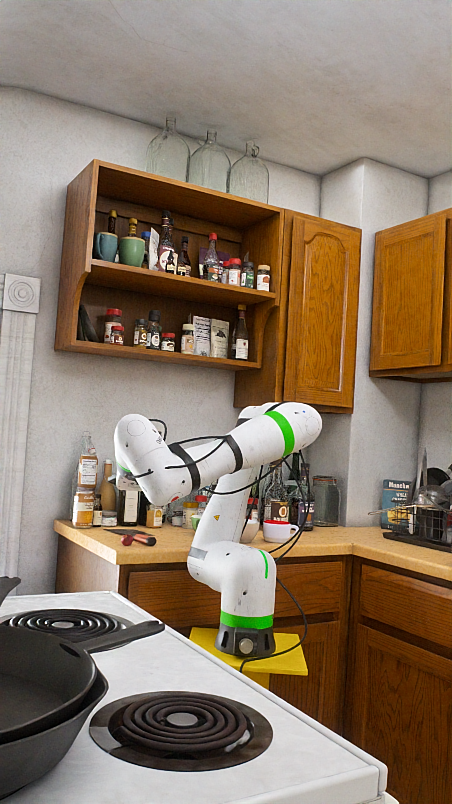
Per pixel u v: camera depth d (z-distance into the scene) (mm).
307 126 2547
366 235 2781
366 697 2161
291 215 2572
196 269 2700
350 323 2682
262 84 2258
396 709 2047
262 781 611
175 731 682
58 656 727
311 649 2194
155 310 2442
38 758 544
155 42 2043
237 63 2136
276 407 1815
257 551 1675
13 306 2320
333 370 2636
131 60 2153
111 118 2537
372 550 2187
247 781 609
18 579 930
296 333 2549
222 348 2650
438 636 1925
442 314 2425
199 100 2395
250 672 1632
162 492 1513
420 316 2524
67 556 2300
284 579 2136
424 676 1963
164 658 937
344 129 2551
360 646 2202
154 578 1915
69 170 2453
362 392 2755
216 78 2237
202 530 1836
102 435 2501
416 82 2176
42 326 2396
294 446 1731
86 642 735
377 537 2448
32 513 2367
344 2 1794
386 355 2661
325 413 2845
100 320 2496
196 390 2701
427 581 2005
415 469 2898
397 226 2690
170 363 2645
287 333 2530
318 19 1878
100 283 2461
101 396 2502
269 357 2574
